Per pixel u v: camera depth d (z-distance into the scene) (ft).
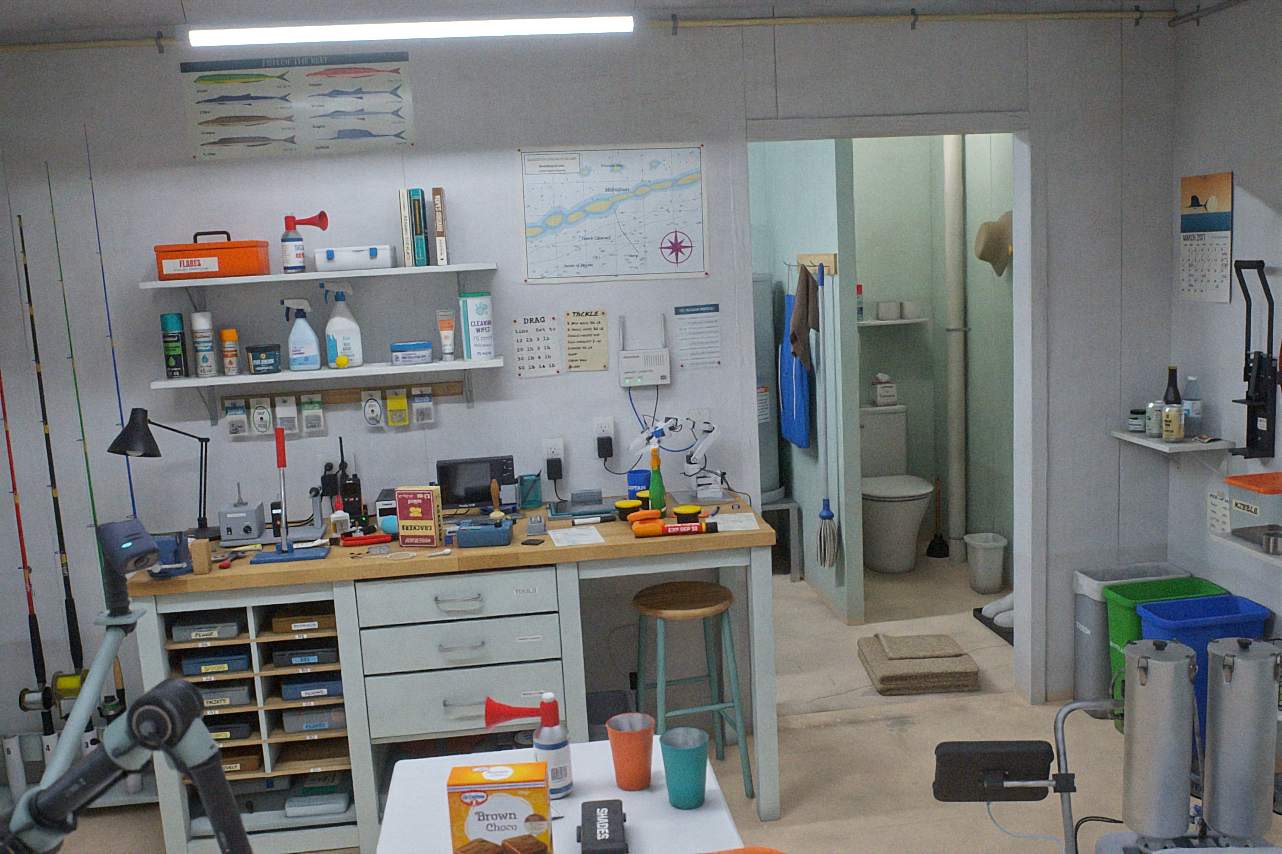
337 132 11.630
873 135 12.484
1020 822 10.808
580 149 11.964
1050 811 10.980
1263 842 9.042
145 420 10.674
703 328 12.405
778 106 12.168
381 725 10.484
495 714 6.639
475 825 5.671
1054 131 12.590
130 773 4.065
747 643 13.004
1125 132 12.696
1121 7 12.499
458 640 10.460
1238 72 11.546
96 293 11.564
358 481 11.615
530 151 11.902
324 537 11.290
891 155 20.091
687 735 6.634
